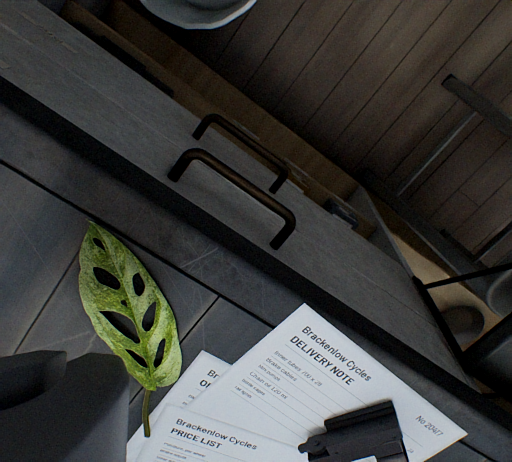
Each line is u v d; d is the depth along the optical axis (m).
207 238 0.321
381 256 0.710
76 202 0.306
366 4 1.029
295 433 0.406
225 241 0.334
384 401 0.389
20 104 0.293
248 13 1.041
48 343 0.360
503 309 0.685
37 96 0.375
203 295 0.340
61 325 0.352
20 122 0.282
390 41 1.065
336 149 1.182
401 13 1.038
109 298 0.326
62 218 0.311
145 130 0.473
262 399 0.387
